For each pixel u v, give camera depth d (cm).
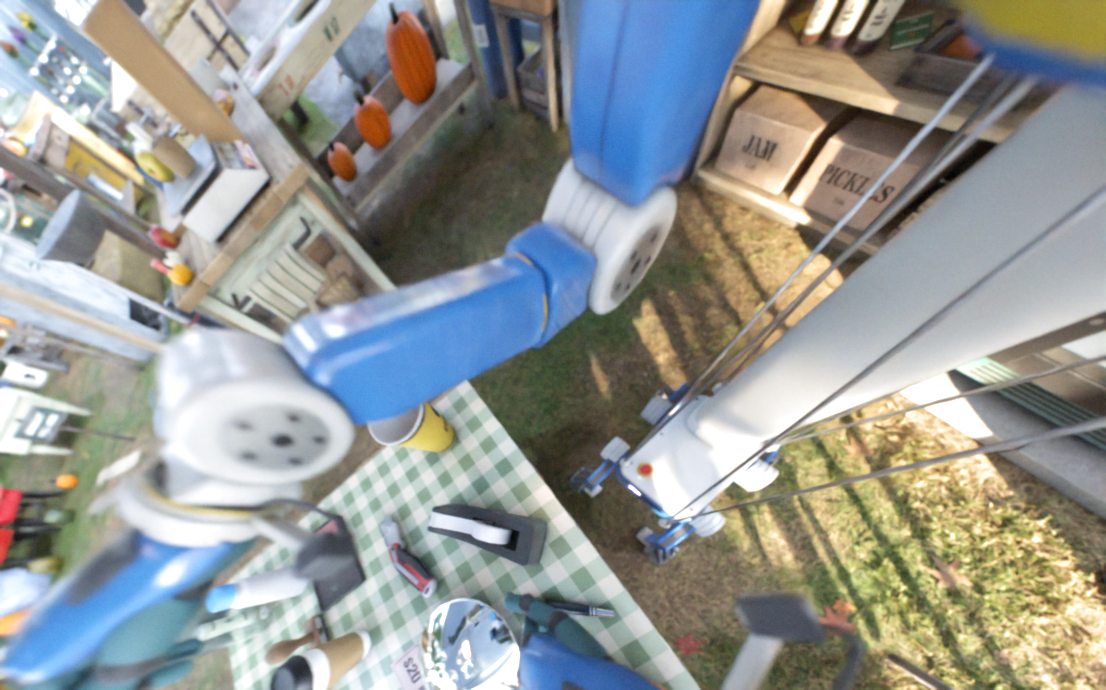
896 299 24.0
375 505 42.6
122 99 197.7
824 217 91.6
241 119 103.6
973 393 27.8
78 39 468.0
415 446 33.2
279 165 82.5
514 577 33.0
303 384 11.5
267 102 118.7
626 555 95.2
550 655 16.4
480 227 153.6
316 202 88.9
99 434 230.5
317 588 42.6
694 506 63.4
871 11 73.3
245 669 44.7
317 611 42.2
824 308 29.4
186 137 118.0
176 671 17.0
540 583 31.9
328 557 11.5
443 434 35.8
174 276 83.6
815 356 32.6
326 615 41.4
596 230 18.7
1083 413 60.8
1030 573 65.1
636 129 13.5
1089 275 17.0
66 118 355.4
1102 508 63.0
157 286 295.6
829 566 77.7
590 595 29.8
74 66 482.1
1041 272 18.1
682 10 10.1
